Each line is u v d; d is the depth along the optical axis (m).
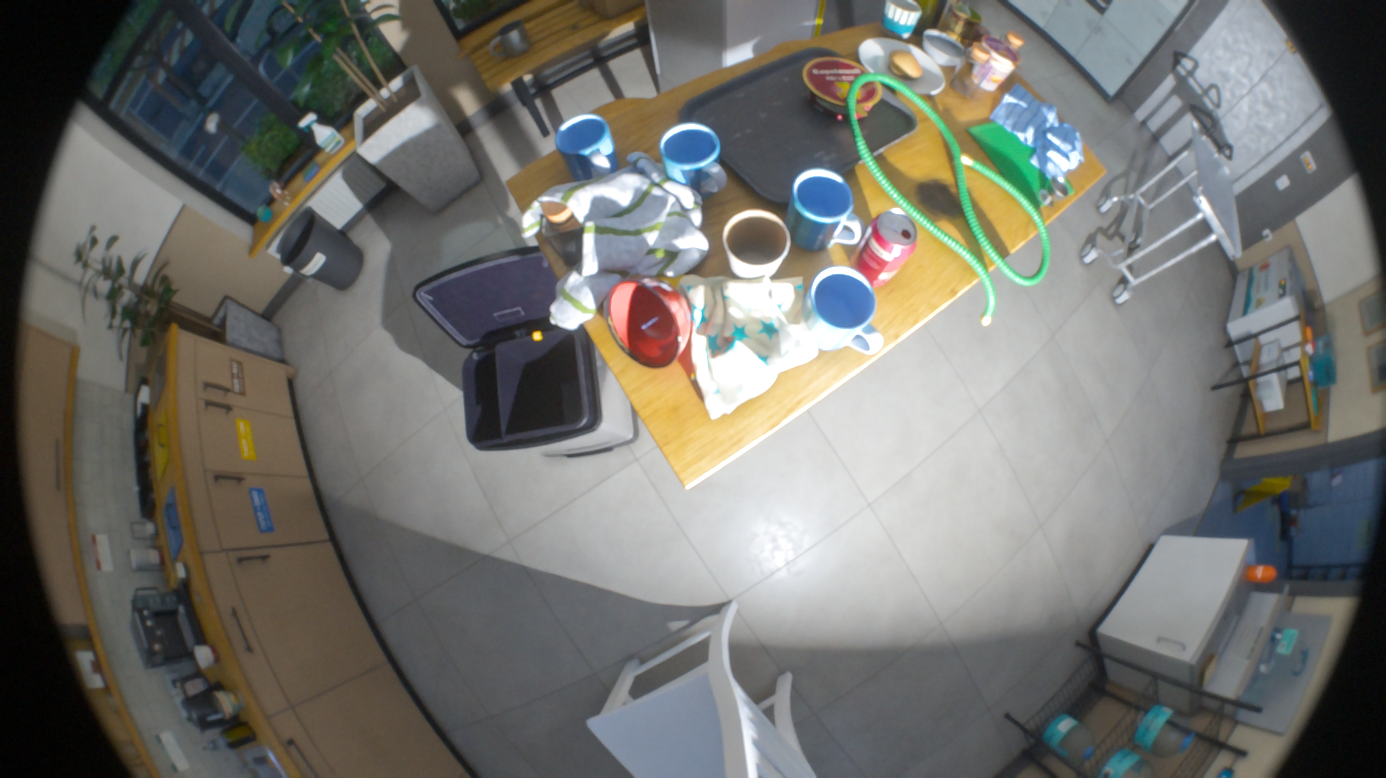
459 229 1.708
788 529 1.429
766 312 0.552
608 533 1.450
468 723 1.306
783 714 1.075
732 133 0.634
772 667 1.337
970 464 1.435
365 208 1.739
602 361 1.169
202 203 0.876
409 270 1.687
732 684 0.798
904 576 1.375
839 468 1.459
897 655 1.317
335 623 1.125
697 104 0.638
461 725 1.303
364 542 1.465
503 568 1.436
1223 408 1.359
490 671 1.357
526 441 1.024
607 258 0.518
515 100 1.831
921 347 1.524
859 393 1.503
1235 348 1.343
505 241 1.679
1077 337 1.502
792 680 1.323
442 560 1.446
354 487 1.511
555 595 1.414
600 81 1.841
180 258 0.881
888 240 0.462
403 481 1.509
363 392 1.589
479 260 0.803
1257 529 1.128
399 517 1.482
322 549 1.290
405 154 1.313
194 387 0.858
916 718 1.254
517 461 1.508
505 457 1.512
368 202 1.724
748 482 1.465
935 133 0.631
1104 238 1.591
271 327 1.614
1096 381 1.460
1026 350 1.503
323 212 1.478
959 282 0.577
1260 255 1.102
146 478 0.608
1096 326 1.507
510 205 1.713
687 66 1.316
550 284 0.924
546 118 1.807
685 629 1.378
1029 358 1.496
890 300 0.575
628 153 0.638
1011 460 1.427
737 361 0.511
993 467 1.427
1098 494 1.368
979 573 1.355
